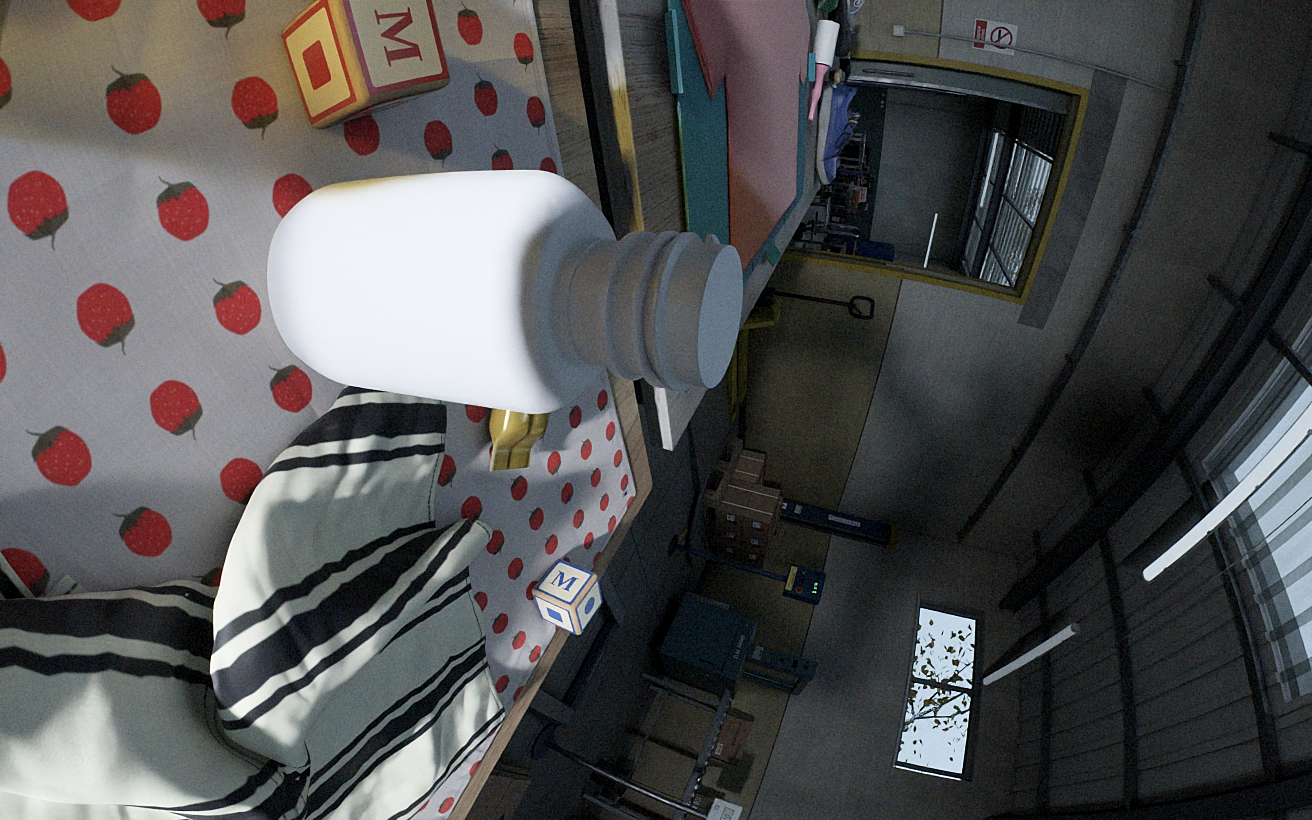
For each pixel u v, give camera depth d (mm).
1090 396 3013
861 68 2389
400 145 121
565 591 267
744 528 4044
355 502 131
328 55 70
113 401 61
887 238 11459
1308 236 934
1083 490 3516
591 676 2440
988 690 3657
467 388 76
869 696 3874
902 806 3035
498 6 130
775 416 4810
